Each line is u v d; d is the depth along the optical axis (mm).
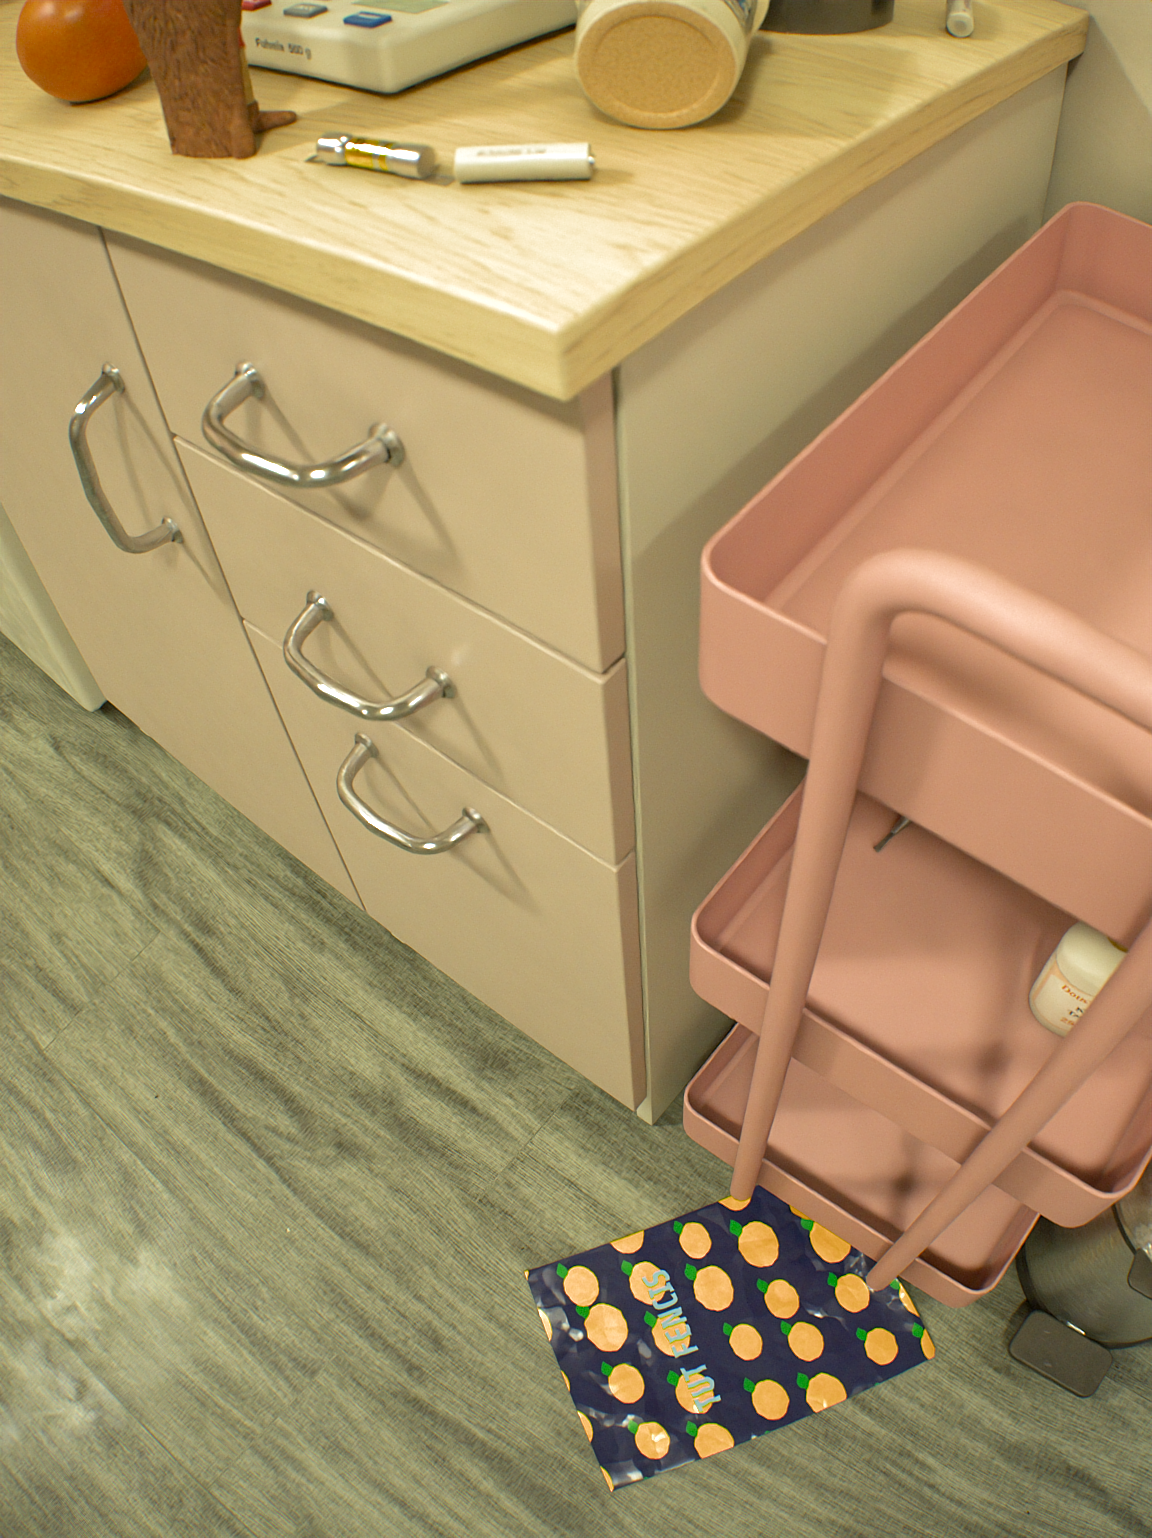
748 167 396
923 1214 690
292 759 897
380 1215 996
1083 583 516
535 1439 869
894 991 711
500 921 828
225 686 887
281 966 1151
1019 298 606
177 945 1168
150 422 633
